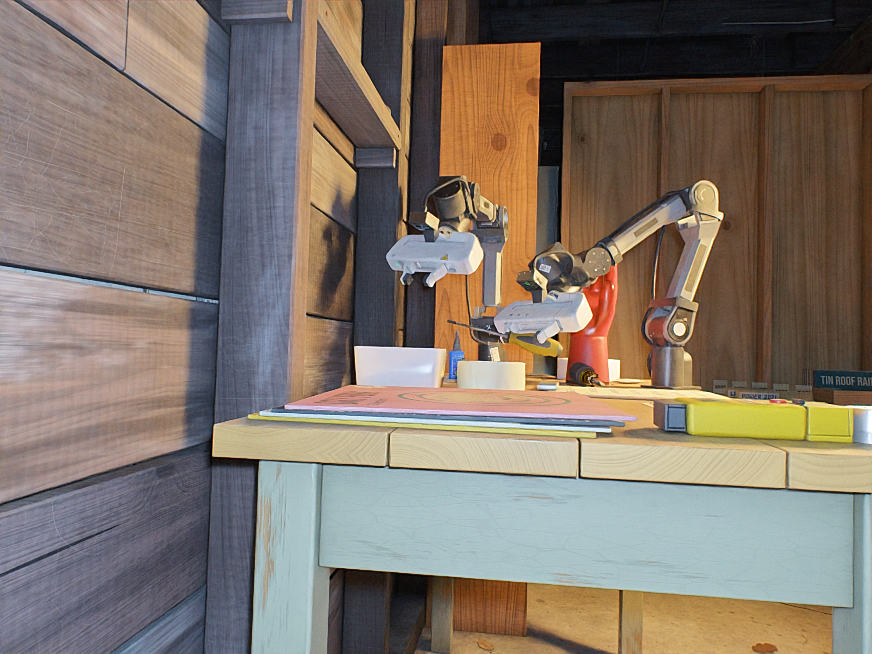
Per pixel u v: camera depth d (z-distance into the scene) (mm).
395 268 1275
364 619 1338
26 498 503
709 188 1297
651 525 530
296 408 562
